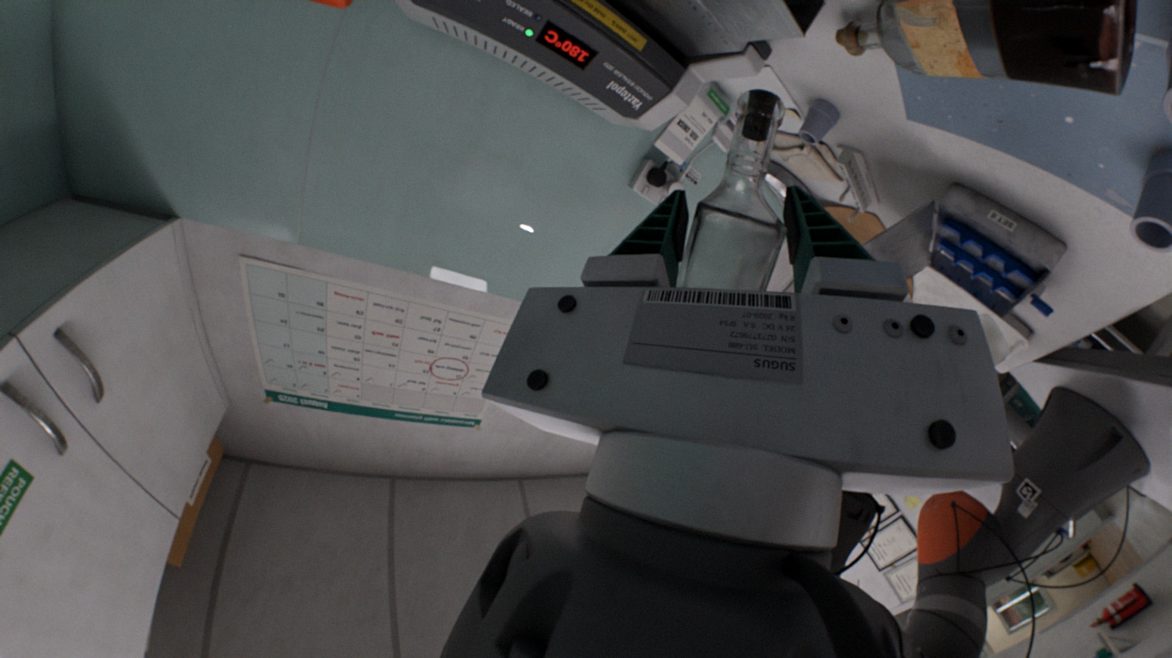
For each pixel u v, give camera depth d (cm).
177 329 32.8
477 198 53.1
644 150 56.9
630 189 62.2
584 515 6.0
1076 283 9.6
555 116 47.4
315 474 86.3
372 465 97.4
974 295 25.5
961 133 13.0
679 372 6.7
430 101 38.6
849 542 20.4
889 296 6.0
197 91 18.7
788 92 28.2
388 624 64.5
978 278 25.0
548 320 9.1
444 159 46.0
